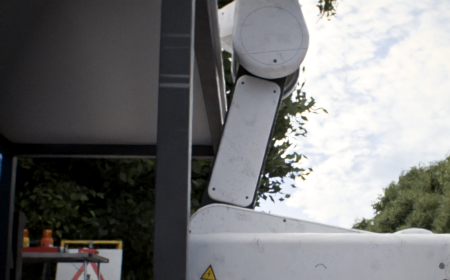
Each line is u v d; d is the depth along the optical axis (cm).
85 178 1057.4
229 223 131.5
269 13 138.1
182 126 75.7
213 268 114.1
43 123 188.2
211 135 188.8
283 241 115.9
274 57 136.6
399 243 118.0
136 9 117.7
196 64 144.4
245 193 136.9
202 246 115.2
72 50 135.9
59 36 128.8
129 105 172.6
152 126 192.3
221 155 137.6
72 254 520.7
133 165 830.4
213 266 114.1
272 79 142.3
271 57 136.6
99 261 571.3
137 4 115.8
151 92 162.6
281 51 137.0
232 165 137.5
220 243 114.8
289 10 138.7
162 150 75.1
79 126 191.6
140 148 212.6
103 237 897.8
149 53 138.0
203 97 166.8
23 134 199.6
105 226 869.9
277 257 115.2
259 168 138.1
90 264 645.3
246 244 115.1
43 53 137.2
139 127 193.3
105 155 211.7
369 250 117.2
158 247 73.3
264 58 136.4
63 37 129.3
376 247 117.4
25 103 170.0
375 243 117.5
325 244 116.5
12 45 132.8
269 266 114.8
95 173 1075.0
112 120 186.0
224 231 131.1
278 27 137.8
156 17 121.1
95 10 117.9
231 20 162.3
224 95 165.5
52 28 125.1
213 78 142.7
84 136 202.6
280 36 137.5
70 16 120.1
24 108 174.1
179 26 77.6
